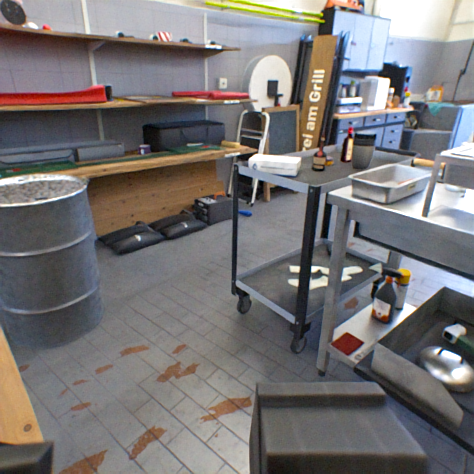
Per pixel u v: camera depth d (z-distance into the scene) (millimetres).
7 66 2348
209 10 3138
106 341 1780
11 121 2446
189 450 1279
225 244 2805
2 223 1472
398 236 1204
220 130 3224
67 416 1398
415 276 2415
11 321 1693
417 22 5393
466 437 1125
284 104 3859
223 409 1433
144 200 3100
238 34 3406
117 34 2505
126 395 1488
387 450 57
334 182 1407
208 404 1453
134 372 1600
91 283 1800
